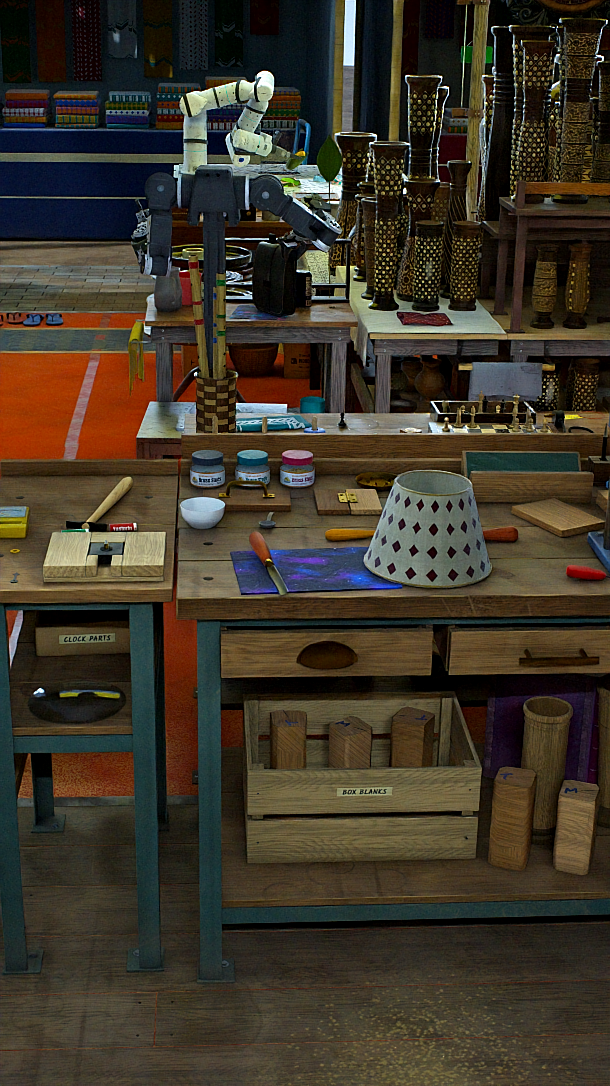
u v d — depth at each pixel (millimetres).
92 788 3360
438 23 12339
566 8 5137
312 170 8511
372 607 2409
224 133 10278
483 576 2476
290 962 2770
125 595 2417
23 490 2871
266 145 7821
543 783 2804
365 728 2930
